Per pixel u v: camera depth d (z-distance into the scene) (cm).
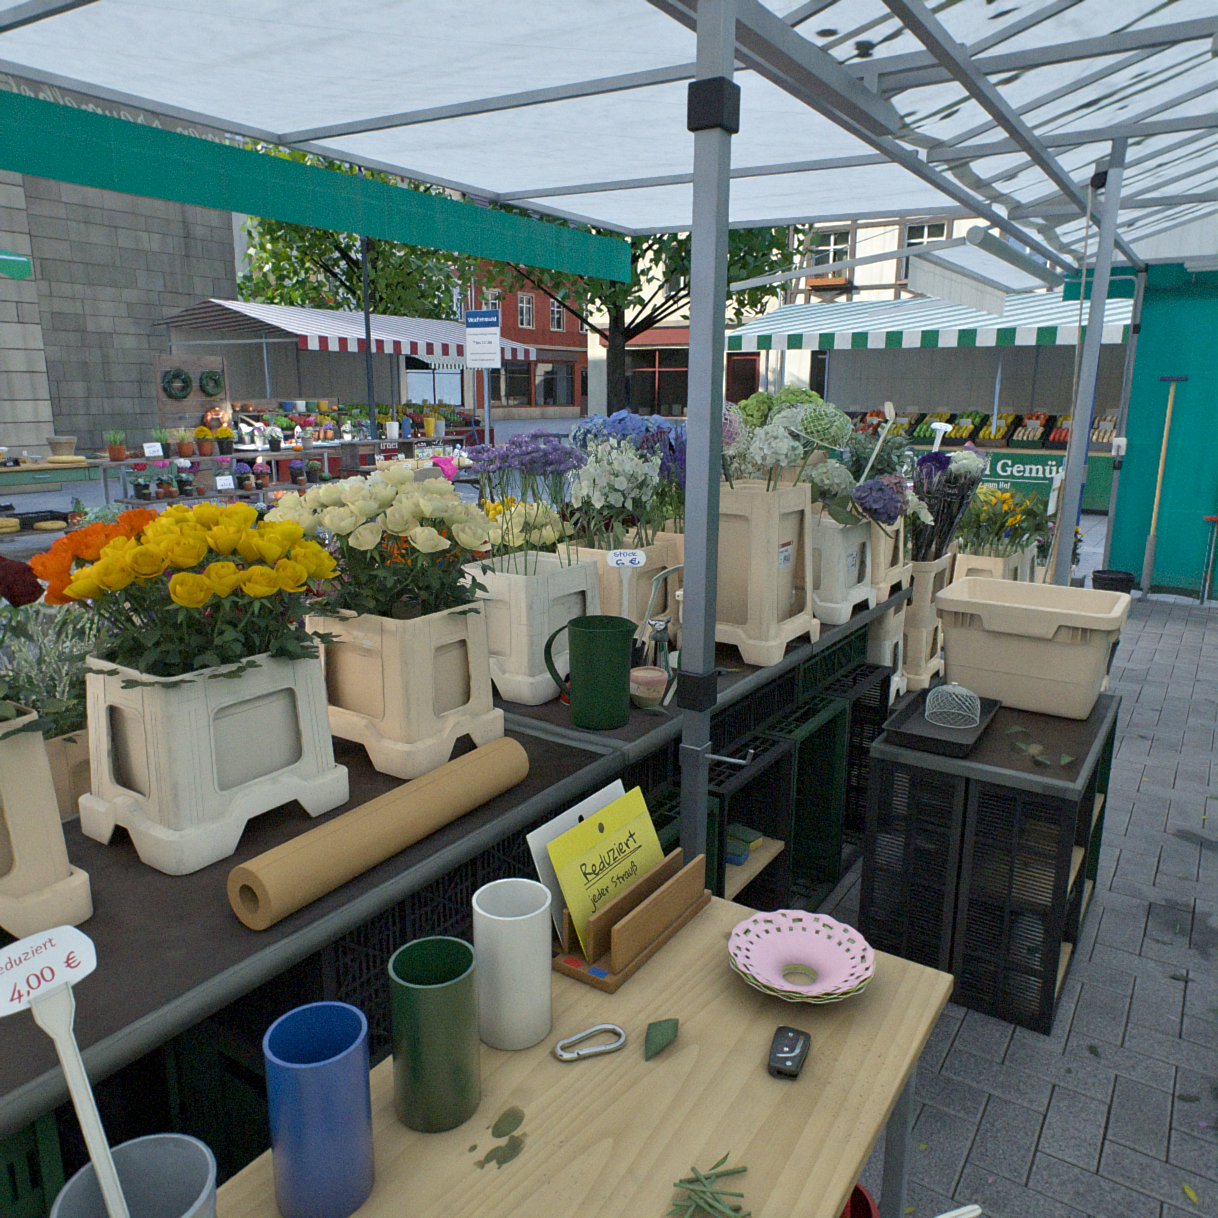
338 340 1380.0
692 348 155.3
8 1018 96.4
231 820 129.0
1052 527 653.7
